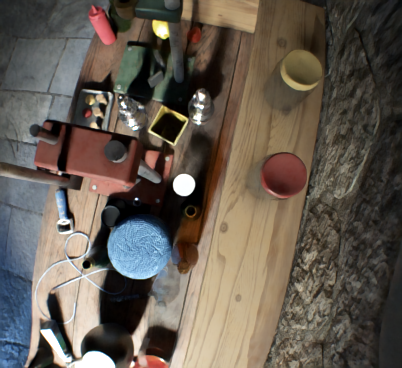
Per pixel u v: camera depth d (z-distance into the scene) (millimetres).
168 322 831
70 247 843
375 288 261
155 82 839
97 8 711
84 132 399
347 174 394
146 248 750
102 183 841
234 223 510
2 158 1720
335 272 369
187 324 830
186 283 838
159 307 834
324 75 550
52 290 835
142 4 509
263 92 525
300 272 480
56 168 398
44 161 396
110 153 382
